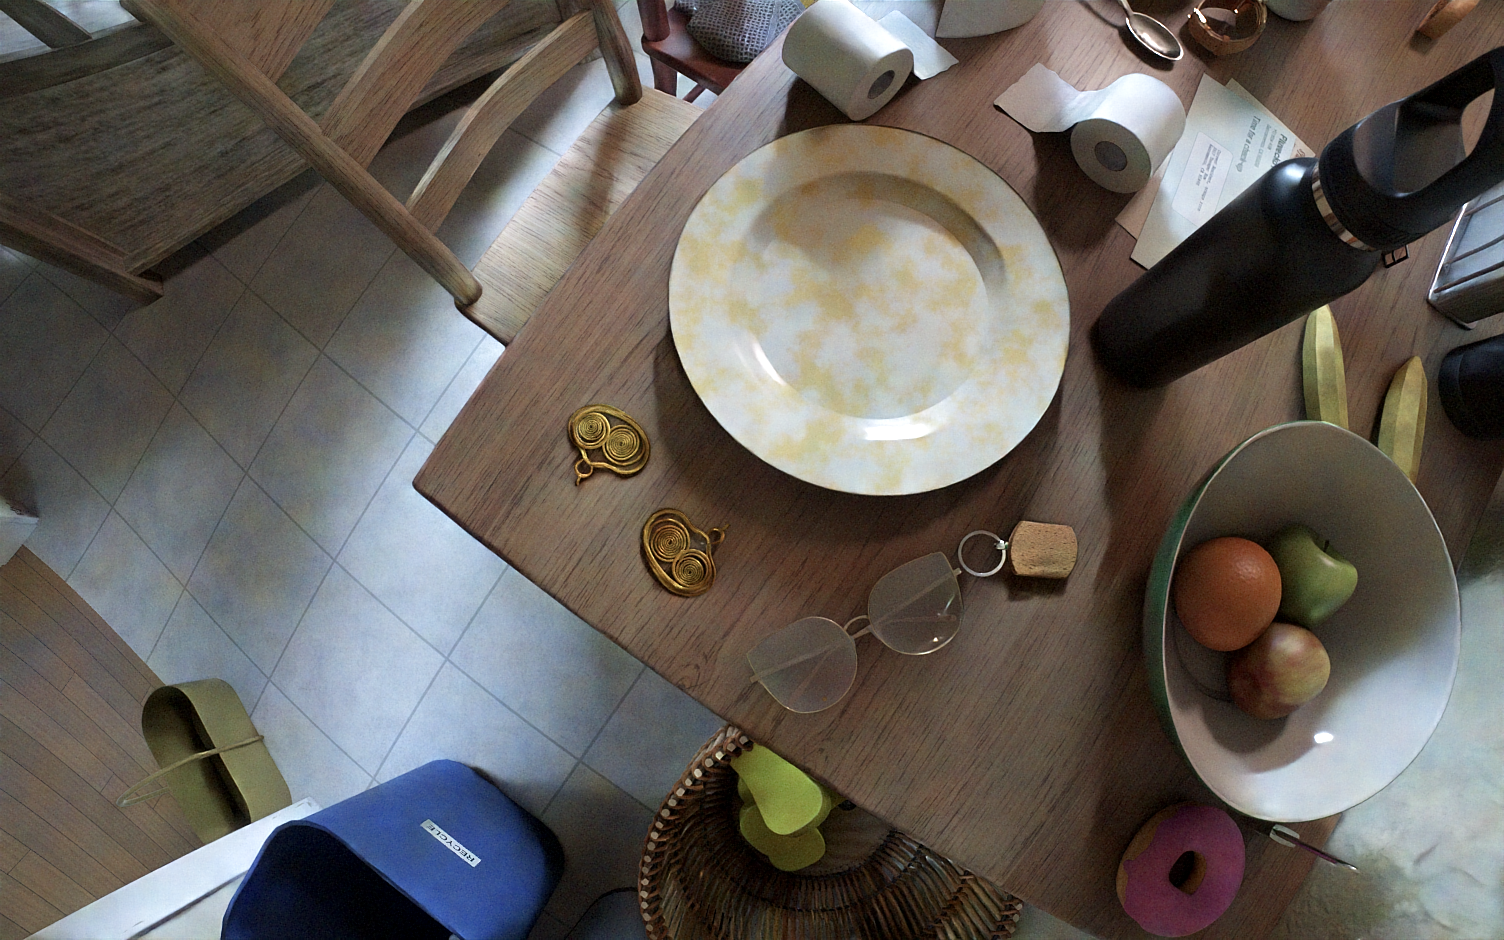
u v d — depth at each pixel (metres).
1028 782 0.414
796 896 1.019
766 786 0.929
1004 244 0.436
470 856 0.863
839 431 0.423
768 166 0.436
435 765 1.069
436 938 0.967
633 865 1.112
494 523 0.428
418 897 0.698
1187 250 0.327
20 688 1.117
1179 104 0.404
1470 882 0.334
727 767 1.055
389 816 0.814
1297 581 0.366
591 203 0.771
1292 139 0.473
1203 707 0.399
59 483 1.170
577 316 0.444
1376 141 0.207
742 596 0.426
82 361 1.202
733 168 0.433
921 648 0.409
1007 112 0.466
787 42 0.422
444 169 0.607
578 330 0.443
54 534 1.156
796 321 0.440
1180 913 0.366
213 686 1.083
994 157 0.463
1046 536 0.423
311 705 1.131
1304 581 0.362
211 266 1.230
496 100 0.618
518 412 0.437
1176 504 0.436
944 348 0.440
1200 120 0.471
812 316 0.441
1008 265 0.435
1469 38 0.491
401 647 1.148
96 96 0.861
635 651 0.421
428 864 0.776
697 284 0.427
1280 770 0.362
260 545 1.164
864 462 0.416
